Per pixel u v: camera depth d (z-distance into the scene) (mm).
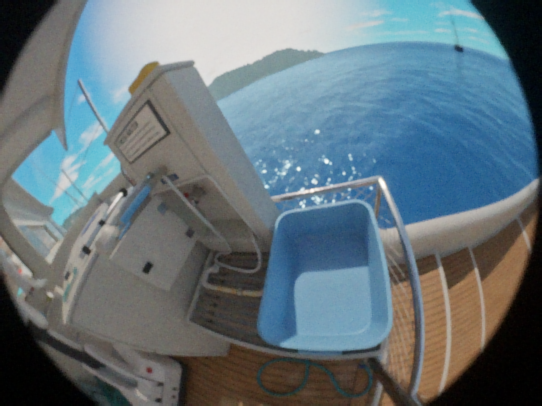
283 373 453
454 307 358
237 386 418
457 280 489
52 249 779
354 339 221
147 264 421
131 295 367
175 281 565
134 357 369
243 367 532
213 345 577
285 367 483
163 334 394
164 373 369
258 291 505
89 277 253
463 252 587
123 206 276
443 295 429
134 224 415
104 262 325
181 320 503
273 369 488
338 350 187
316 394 285
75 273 232
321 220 525
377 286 293
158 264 464
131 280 393
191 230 611
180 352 404
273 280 401
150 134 320
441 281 508
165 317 446
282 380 416
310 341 253
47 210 1557
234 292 535
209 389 399
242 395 358
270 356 563
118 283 342
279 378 431
